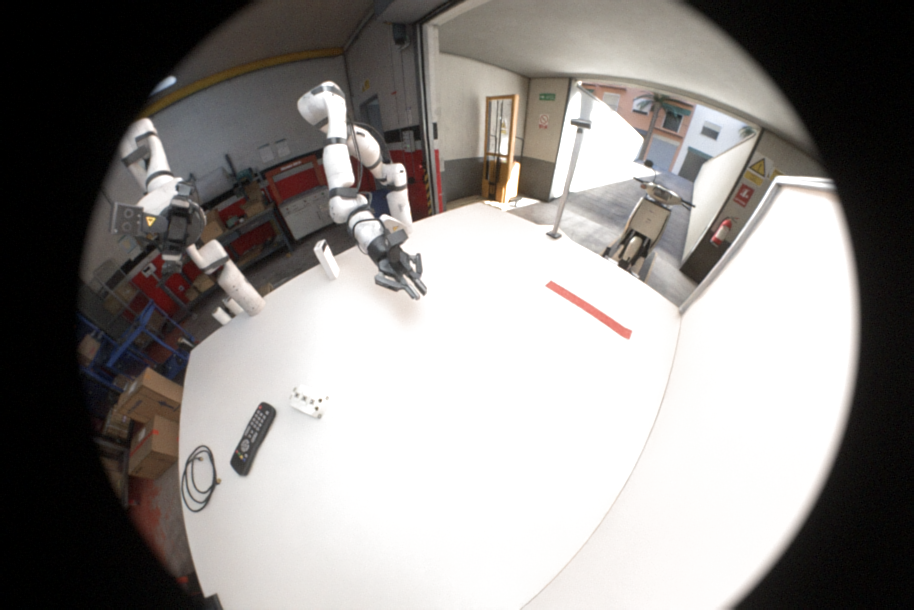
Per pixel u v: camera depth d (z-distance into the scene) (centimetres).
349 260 76.8
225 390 37.7
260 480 25.8
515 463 33.3
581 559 18.9
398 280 43.0
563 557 20.9
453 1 42.5
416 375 45.3
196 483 19.1
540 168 344.4
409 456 34.1
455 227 92.7
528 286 64.9
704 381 26.6
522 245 82.0
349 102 212.7
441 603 16.2
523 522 26.1
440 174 199.8
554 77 195.0
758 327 17.0
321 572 16.8
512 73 201.3
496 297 61.4
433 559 21.8
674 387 36.8
